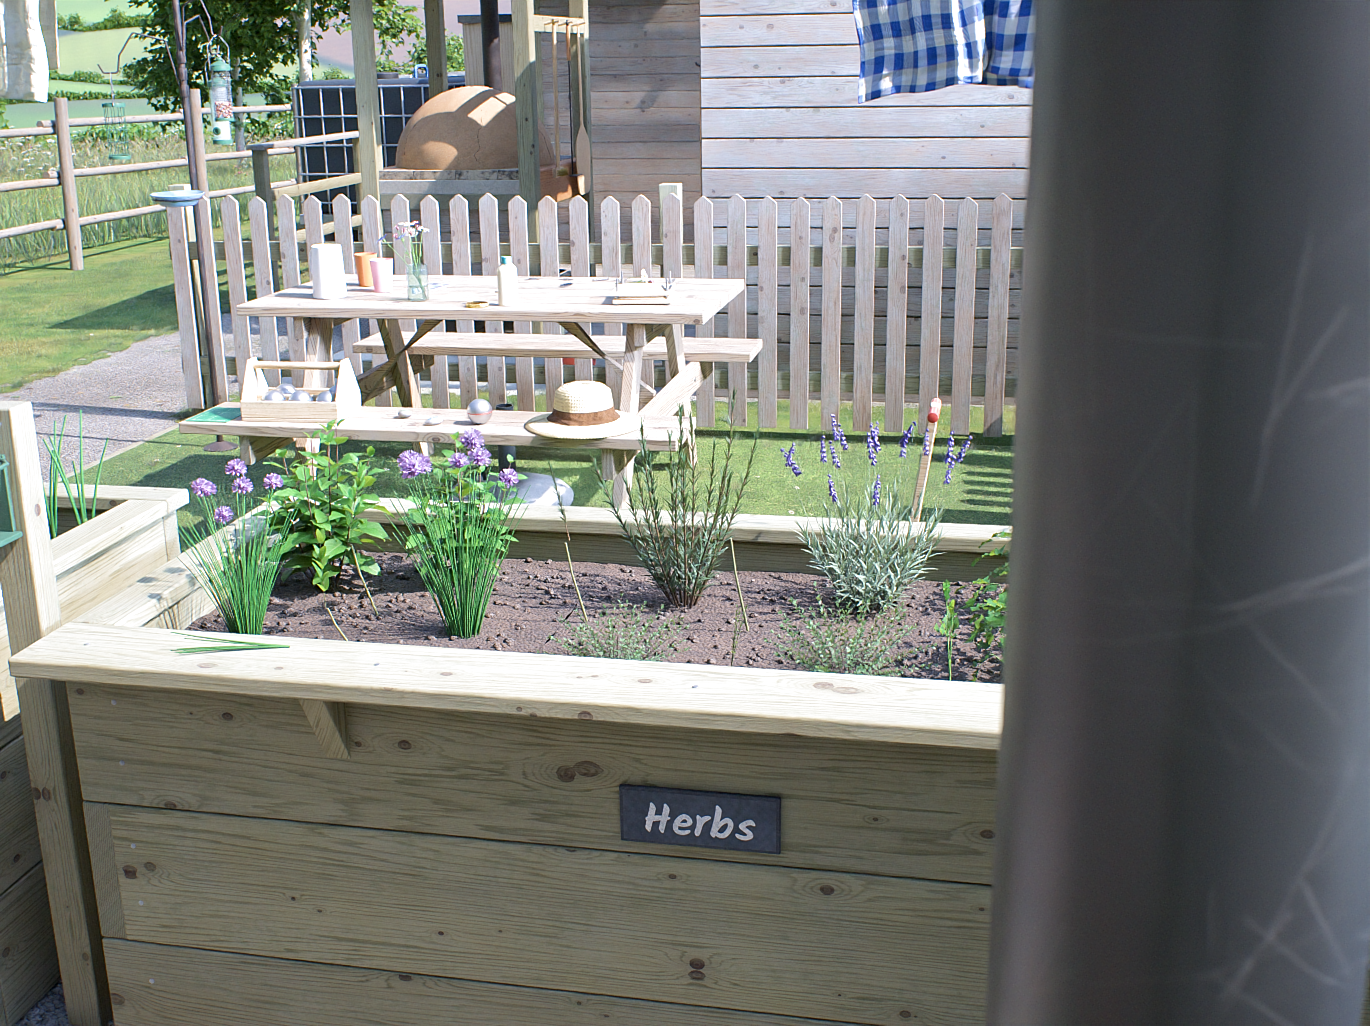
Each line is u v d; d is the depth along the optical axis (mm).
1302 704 205
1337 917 218
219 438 5928
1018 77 2832
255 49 19897
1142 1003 222
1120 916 220
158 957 2200
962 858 1889
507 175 7782
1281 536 198
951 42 2808
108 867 2173
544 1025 2091
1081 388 207
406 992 2124
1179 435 198
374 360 6150
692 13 10624
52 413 6608
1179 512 201
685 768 1933
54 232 12938
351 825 2066
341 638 2270
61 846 2280
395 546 2666
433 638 2259
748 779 1919
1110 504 206
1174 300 194
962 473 5405
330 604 2417
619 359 5934
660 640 2154
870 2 2831
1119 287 199
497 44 8372
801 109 6267
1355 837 216
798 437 5954
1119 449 203
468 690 1877
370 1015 2149
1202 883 213
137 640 2058
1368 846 219
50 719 2218
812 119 6269
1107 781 216
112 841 2159
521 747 1974
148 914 2181
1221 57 184
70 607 2478
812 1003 1993
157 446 5985
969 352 5644
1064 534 214
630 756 1945
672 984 2029
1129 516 204
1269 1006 219
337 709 1983
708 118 6356
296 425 4391
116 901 2188
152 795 2119
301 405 4408
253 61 21136
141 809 2131
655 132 10912
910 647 2203
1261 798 209
